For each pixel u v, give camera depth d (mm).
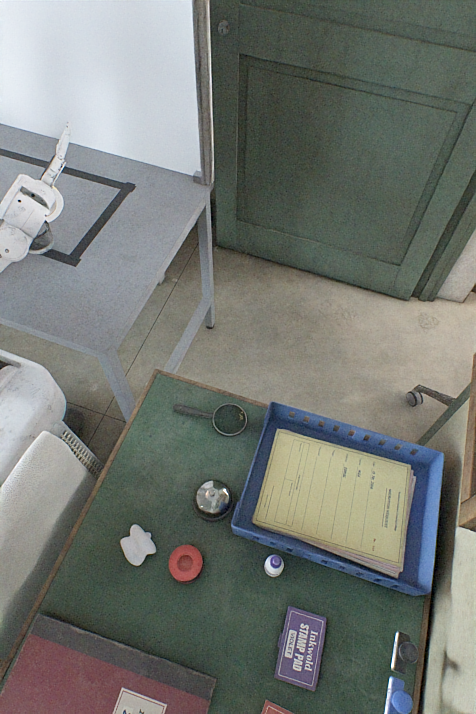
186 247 2375
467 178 1653
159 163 1510
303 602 863
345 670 810
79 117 1476
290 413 1064
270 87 1641
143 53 1234
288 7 1431
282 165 1875
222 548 908
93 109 1433
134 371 1987
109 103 1395
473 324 2175
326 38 1454
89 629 830
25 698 758
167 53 1211
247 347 2069
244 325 2131
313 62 1522
